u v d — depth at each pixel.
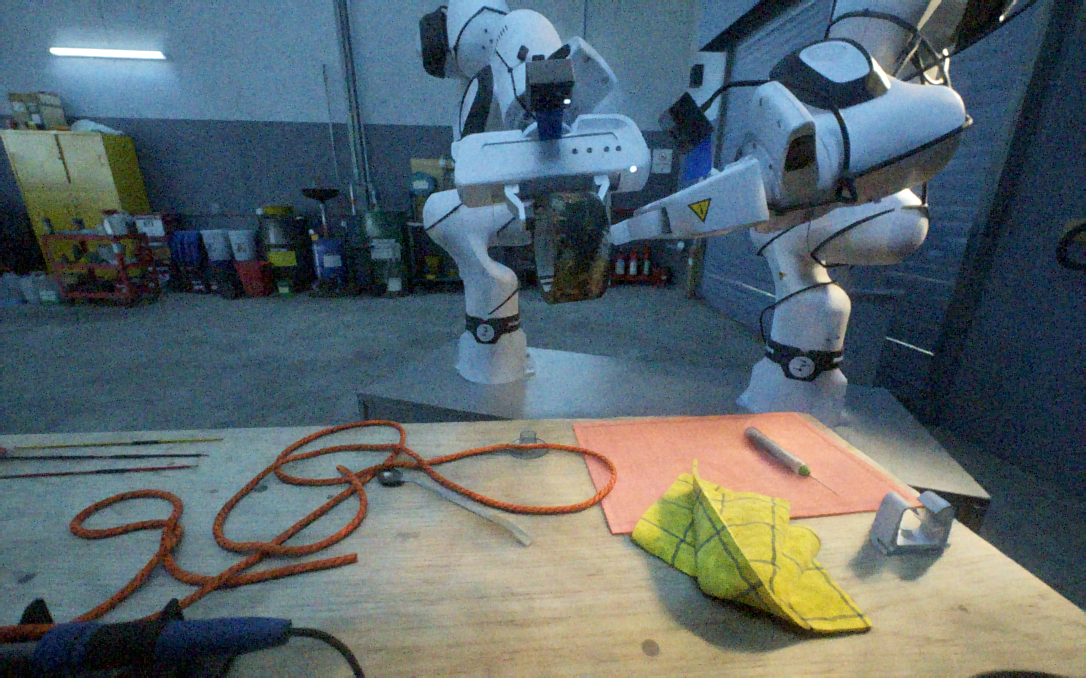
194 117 5.419
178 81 5.290
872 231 0.628
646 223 0.394
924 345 2.403
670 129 0.416
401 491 0.448
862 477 0.475
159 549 0.354
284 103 5.451
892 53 0.525
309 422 2.356
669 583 0.344
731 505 0.410
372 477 0.465
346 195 5.836
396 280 5.275
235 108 5.424
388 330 4.015
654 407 0.843
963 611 0.323
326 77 5.369
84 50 5.073
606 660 0.286
